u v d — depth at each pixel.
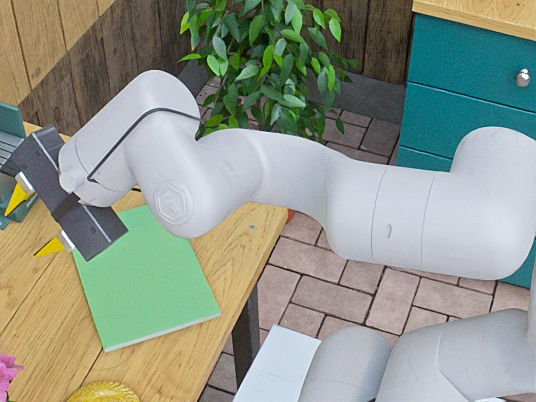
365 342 0.861
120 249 1.166
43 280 1.117
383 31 2.563
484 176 0.673
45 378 0.996
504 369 0.730
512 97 1.817
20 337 1.038
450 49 1.788
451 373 0.760
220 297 1.134
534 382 0.706
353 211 0.666
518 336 0.721
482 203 0.650
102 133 0.723
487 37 1.742
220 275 1.164
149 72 0.733
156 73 0.736
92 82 2.062
